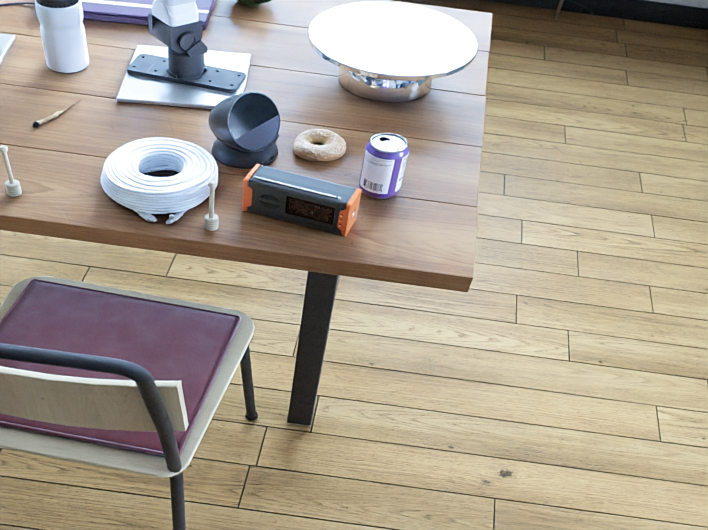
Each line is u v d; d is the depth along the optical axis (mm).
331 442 1962
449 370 2146
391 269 1383
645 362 2224
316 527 1809
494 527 1846
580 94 3127
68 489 1820
